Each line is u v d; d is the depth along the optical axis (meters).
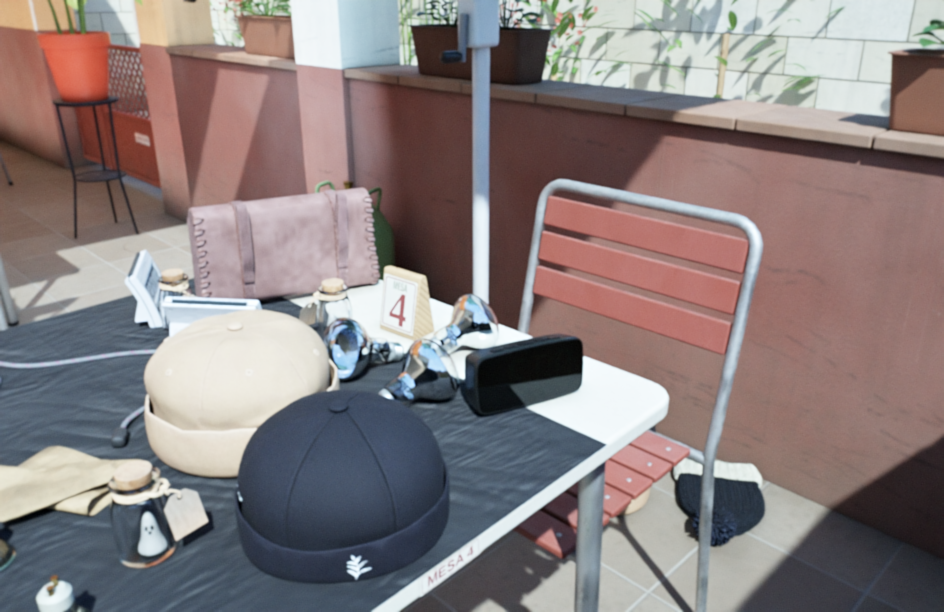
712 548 1.786
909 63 1.576
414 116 2.639
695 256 1.346
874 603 1.629
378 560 0.638
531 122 2.276
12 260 3.628
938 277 1.605
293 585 0.640
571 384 0.934
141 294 1.096
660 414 0.922
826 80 4.094
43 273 3.466
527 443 0.838
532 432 0.859
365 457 0.640
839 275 1.750
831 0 3.979
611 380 0.974
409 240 2.842
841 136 1.648
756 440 2.019
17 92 5.736
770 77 4.300
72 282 3.363
